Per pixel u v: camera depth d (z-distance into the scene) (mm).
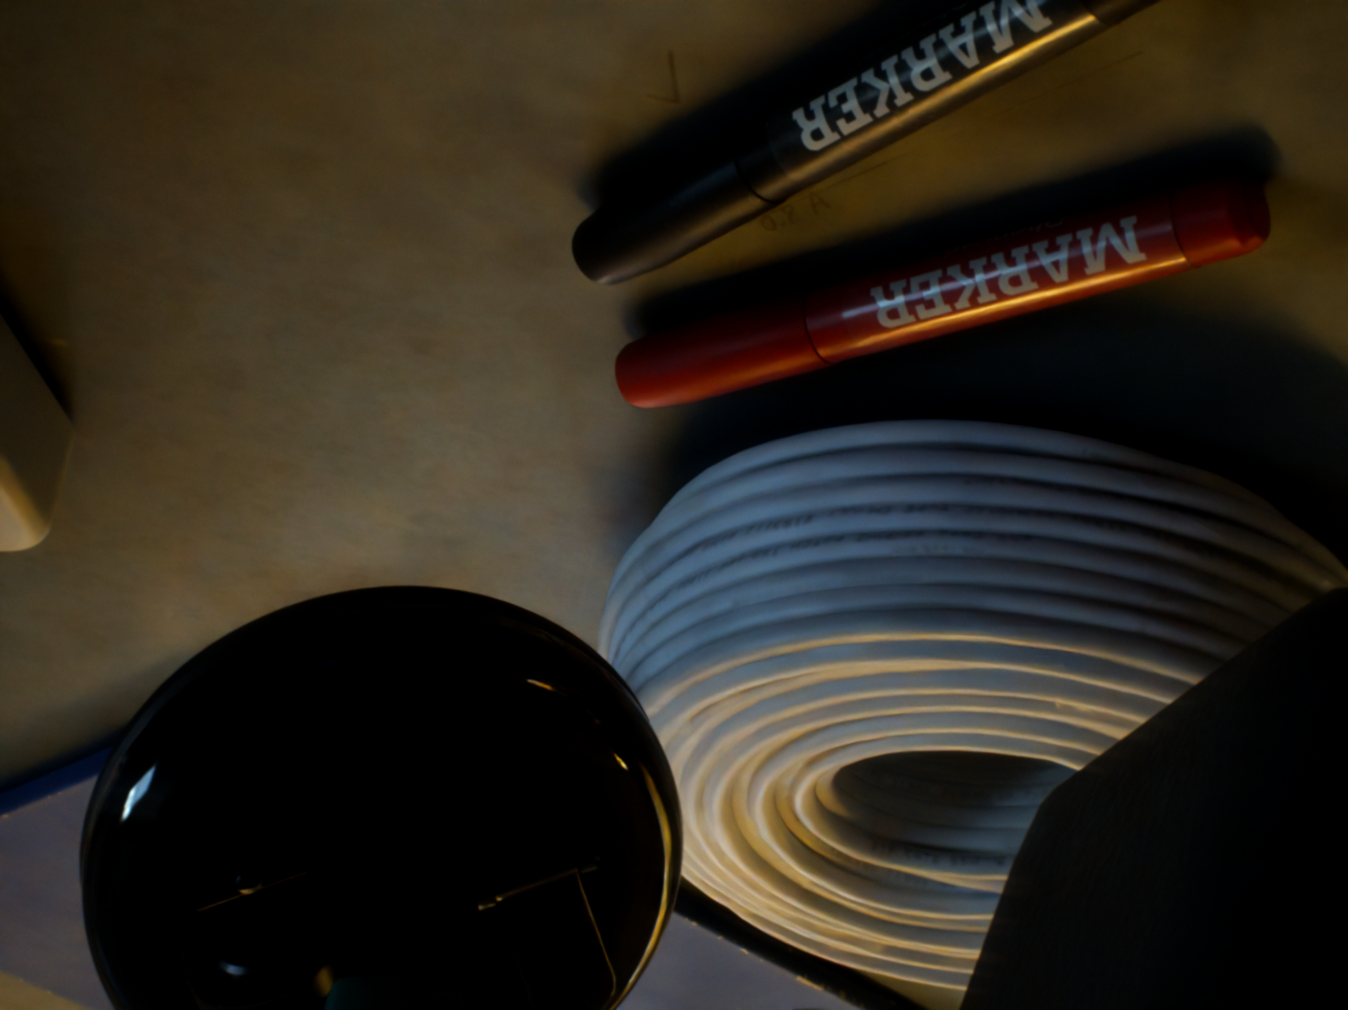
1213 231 495
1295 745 65
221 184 543
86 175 546
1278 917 63
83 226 561
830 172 494
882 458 565
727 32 487
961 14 465
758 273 545
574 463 613
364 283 565
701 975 828
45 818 793
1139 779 74
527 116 514
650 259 520
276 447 623
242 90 518
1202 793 68
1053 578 549
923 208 522
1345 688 66
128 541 668
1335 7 462
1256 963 63
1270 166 498
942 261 524
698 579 583
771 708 575
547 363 581
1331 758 65
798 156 491
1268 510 572
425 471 623
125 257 568
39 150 541
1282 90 481
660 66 497
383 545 654
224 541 662
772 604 564
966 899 649
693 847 637
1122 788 76
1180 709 74
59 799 781
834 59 489
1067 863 78
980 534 555
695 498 588
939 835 645
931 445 566
